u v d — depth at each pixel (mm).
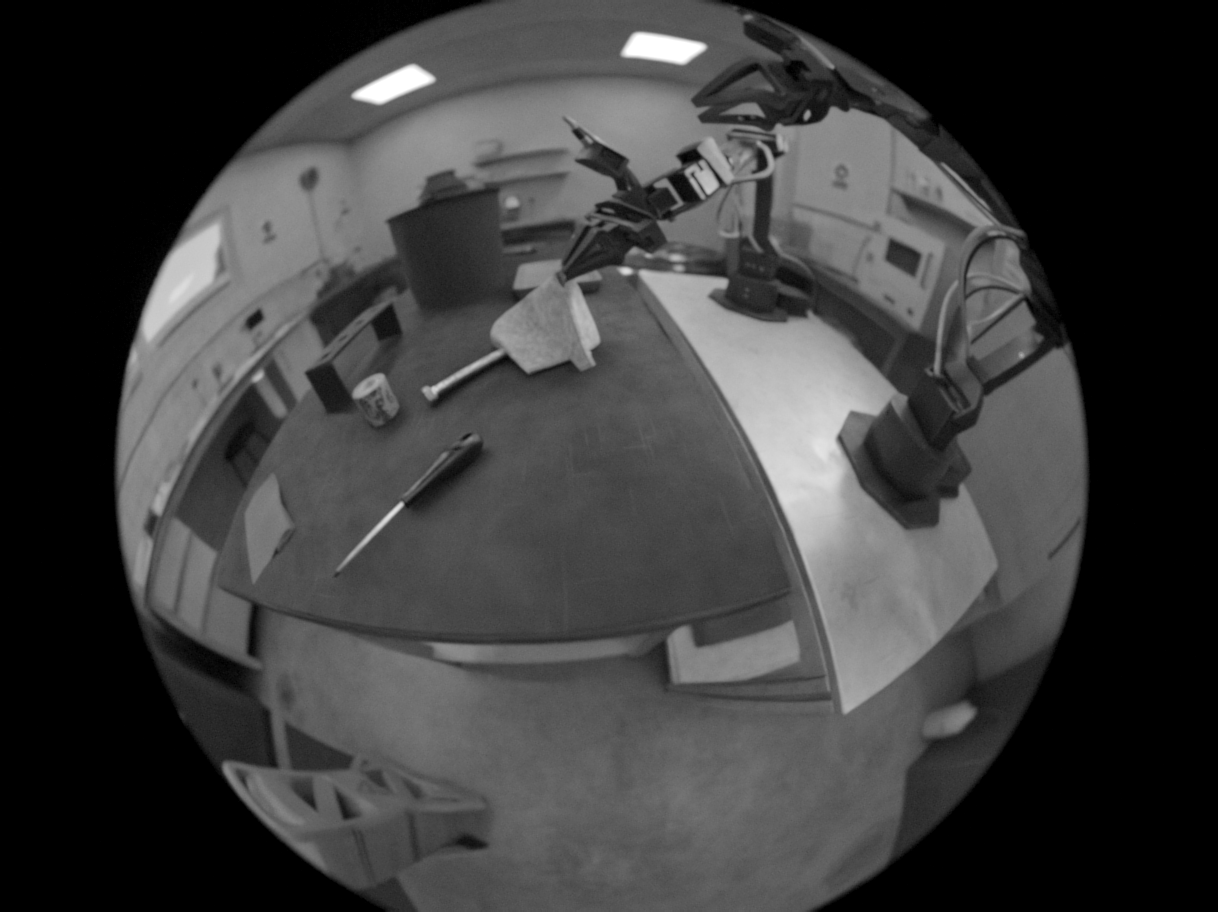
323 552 207
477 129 1569
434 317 551
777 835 343
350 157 1156
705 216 2806
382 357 442
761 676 806
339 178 1228
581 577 205
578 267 302
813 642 200
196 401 553
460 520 235
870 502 258
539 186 2383
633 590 199
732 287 573
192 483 557
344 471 273
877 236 708
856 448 298
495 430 302
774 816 417
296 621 833
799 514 255
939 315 625
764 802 475
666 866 338
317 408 368
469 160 1902
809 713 176
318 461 285
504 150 1903
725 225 2825
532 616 187
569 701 799
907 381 1199
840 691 147
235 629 508
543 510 241
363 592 188
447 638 177
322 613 170
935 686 514
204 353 538
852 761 473
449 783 551
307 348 1284
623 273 1684
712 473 261
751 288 536
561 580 204
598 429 298
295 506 240
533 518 236
